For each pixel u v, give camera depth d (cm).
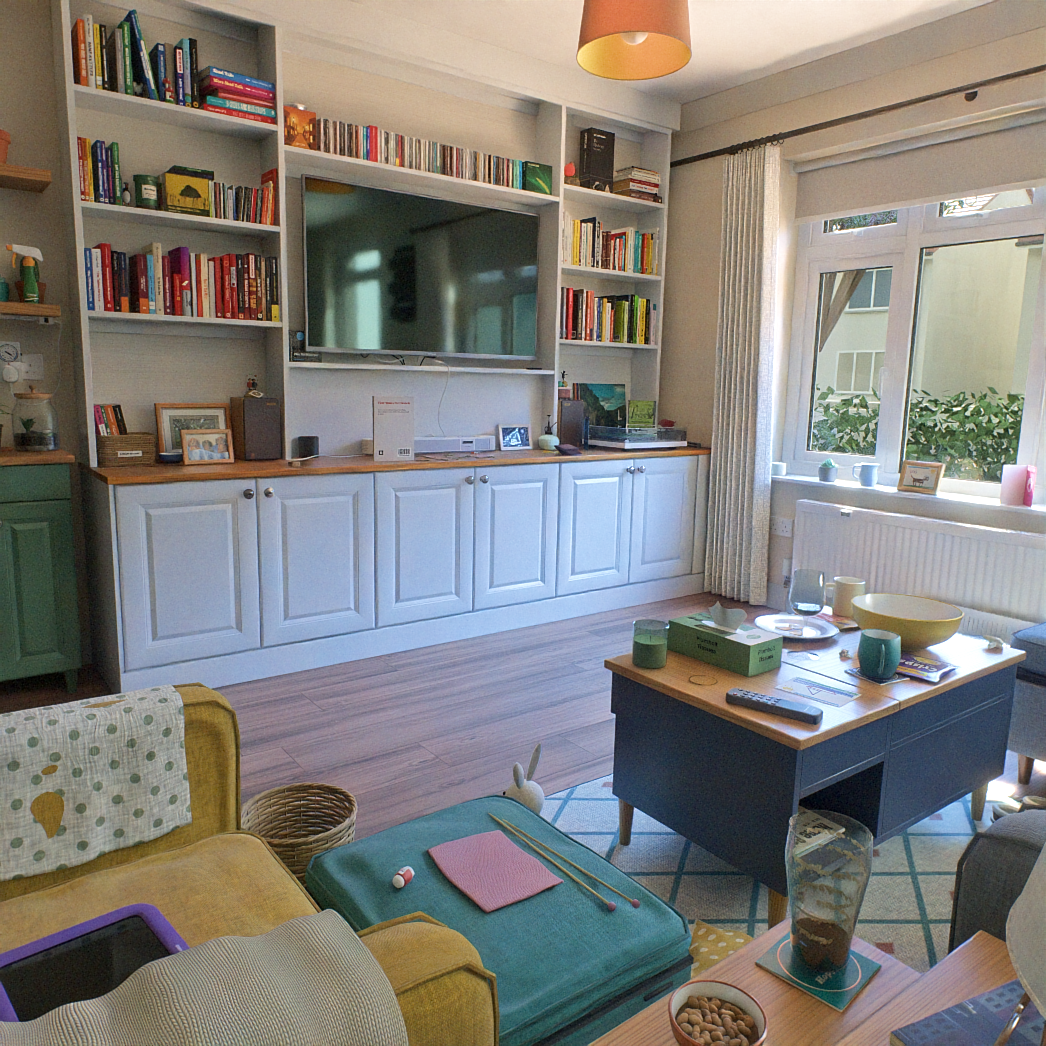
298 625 302.2
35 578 264.4
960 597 325.2
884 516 347.3
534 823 137.2
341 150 318.5
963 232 338.4
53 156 279.2
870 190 361.9
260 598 292.7
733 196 392.3
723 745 163.9
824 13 311.3
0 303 258.4
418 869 120.9
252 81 295.5
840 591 227.5
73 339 287.8
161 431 302.0
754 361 392.1
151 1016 58.0
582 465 372.2
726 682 175.6
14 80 269.9
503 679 301.4
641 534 401.4
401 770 229.9
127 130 290.9
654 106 404.4
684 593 425.3
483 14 318.9
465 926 109.7
